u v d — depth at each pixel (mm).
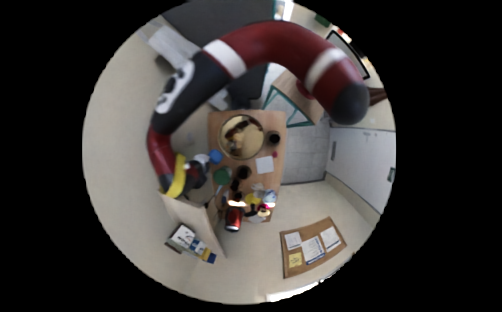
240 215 648
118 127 70
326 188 1052
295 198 1068
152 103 188
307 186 1299
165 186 163
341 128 862
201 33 137
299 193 1162
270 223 724
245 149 631
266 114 573
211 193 716
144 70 83
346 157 751
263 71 591
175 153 245
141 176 162
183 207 200
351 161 613
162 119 126
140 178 156
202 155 400
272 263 225
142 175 167
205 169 382
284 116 557
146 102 160
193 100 122
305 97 489
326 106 69
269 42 53
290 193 1214
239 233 625
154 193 203
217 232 620
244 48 68
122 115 76
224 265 238
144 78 105
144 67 74
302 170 1463
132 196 101
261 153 623
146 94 147
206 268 170
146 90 140
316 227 432
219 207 764
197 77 91
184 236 165
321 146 1325
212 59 76
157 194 216
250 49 69
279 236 524
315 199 906
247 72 631
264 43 57
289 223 660
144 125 176
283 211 871
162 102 104
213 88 118
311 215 654
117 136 70
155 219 158
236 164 661
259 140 608
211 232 216
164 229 174
